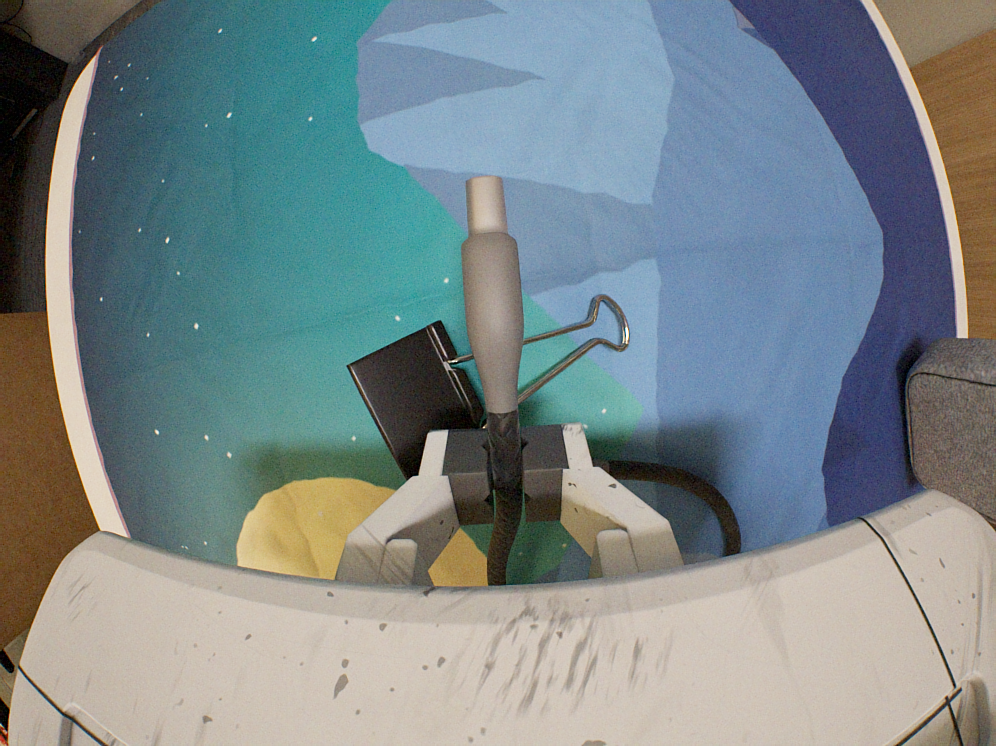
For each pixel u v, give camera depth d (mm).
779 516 153
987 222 460
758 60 123
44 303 778
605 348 138
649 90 125
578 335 138
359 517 144
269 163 124
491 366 78
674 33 121
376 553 62
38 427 289
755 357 141
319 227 129
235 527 143
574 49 122
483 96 124
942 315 144
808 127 128
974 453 96
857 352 143
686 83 125
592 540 77
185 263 127
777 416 145
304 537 145
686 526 150
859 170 131
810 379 144
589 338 138
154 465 138
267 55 115
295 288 131
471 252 75
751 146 129
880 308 141
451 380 125
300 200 127
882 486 156
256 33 112
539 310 136
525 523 147
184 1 101
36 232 730
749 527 152
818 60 122
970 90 307
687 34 121
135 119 113
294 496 142
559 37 121
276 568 147
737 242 135
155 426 136
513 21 119
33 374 300
